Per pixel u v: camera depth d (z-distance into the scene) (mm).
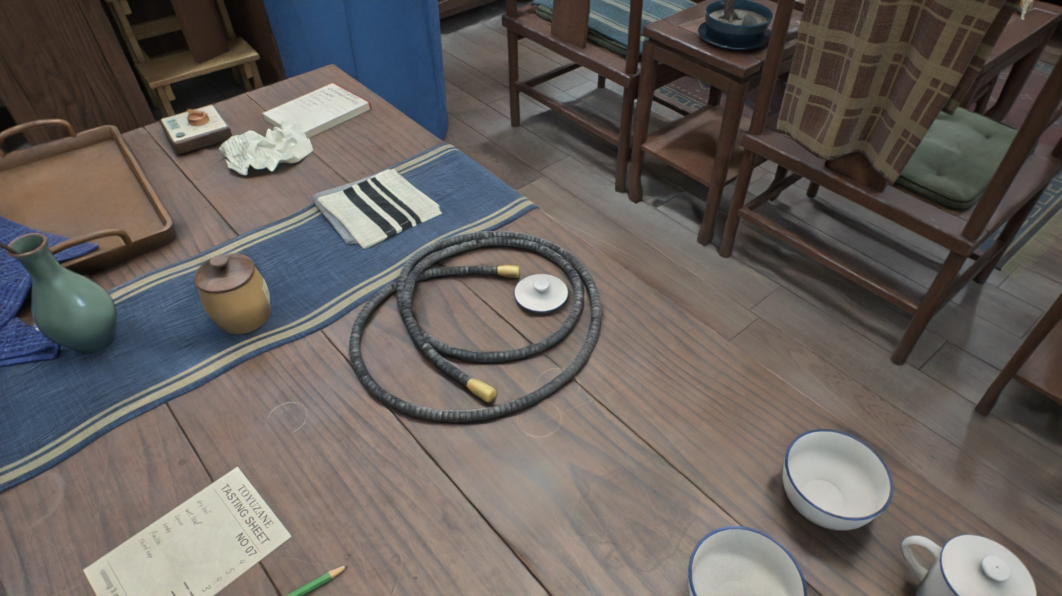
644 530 638
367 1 1943
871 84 1413
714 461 690
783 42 1557
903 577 607
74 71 2088
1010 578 534
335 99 1191
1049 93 1197
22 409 737
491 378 767
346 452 698
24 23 1947
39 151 1064
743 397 747
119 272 893
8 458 693
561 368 778
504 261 908
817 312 1868
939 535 635
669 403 742
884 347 1777
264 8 2355
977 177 1537
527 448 701
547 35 2155
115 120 2236
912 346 1681
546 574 608
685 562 616
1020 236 2089
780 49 1568
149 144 1113
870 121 1482
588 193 2262
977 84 2051
